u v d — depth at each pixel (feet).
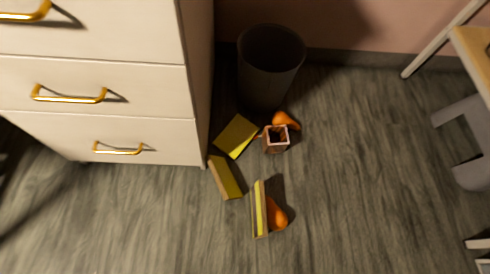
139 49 1.199
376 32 3.308
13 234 2.493
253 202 2.675
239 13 3.106
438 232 2.743
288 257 2.537
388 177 3.020
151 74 1.358
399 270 2.539
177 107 1.646
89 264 2.407
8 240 2.465
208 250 2.525
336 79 3.728
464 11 2.818
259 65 3.460
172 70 1.326
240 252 2.533
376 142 3.246
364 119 3.409
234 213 2.714
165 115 1.741
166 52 1.212
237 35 3.409
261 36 3.047
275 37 3.050
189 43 1.331
